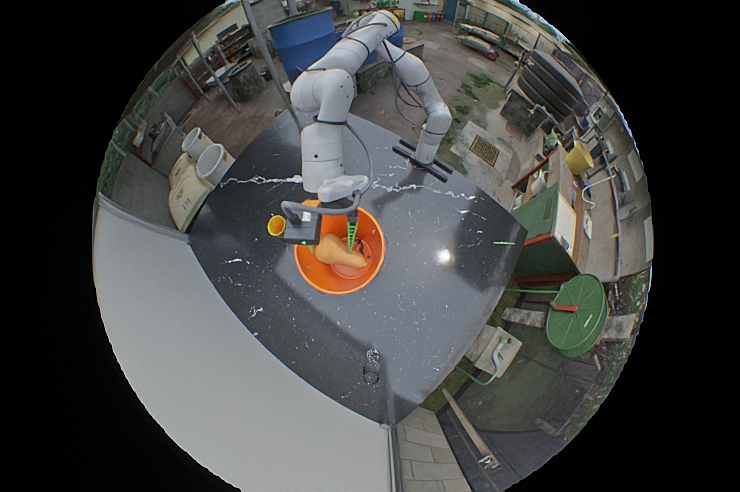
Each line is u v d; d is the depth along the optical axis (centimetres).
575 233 66.5
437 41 240.6
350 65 22.1
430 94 49.9
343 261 42.2
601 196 55.7
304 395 59.8
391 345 73.1
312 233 21.9
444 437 81.1
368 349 73.0
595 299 35.3
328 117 23.3
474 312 74.4
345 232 77.5
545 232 77.0
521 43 177.0
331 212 20.9
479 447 42.9
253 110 196.5
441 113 53.3
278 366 67.5
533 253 98.2
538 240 81.1
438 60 213.4
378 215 83.7
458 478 26.1
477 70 211.3
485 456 30.1
